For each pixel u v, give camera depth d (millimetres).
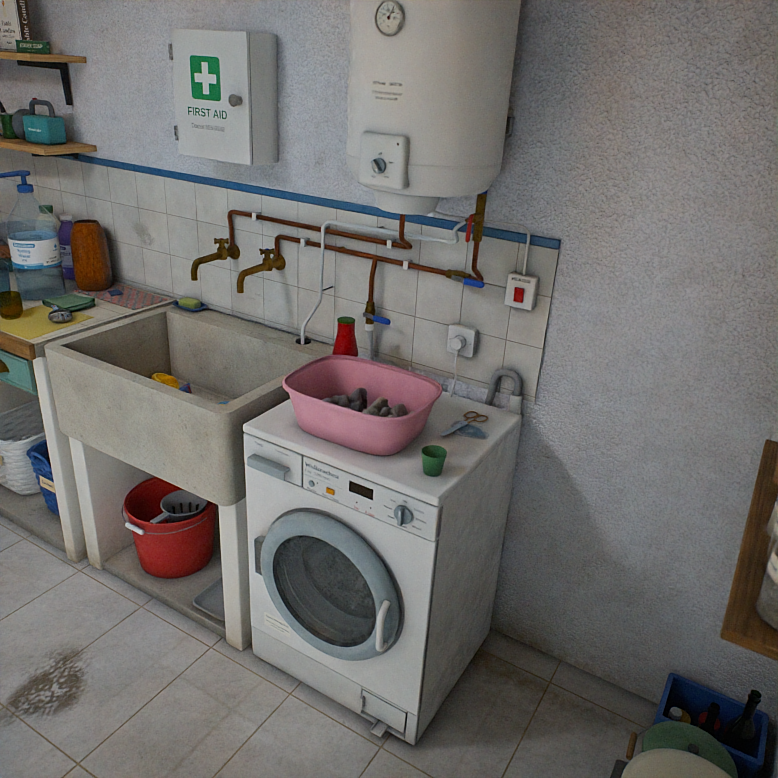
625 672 2211
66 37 2541
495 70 1522
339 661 2024
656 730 1824
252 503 1984
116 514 2574
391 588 1775
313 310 2218
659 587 2046
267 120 2133
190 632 2339
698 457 1853
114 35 2419
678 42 1557
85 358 2140
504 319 1997
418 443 1847
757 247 1614
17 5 2414
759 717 1969
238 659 2247
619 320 1839
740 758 1839
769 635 1095
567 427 2024
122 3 2350
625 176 1710
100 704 2064
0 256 2860
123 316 2495
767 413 1726
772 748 1961
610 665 2233
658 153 1655
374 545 1796
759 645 1080
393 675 1920
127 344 2454
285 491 1893
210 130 2154
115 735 1974
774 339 1661
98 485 2463
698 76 1560
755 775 1866
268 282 2418
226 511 2061
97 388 2121
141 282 2768
